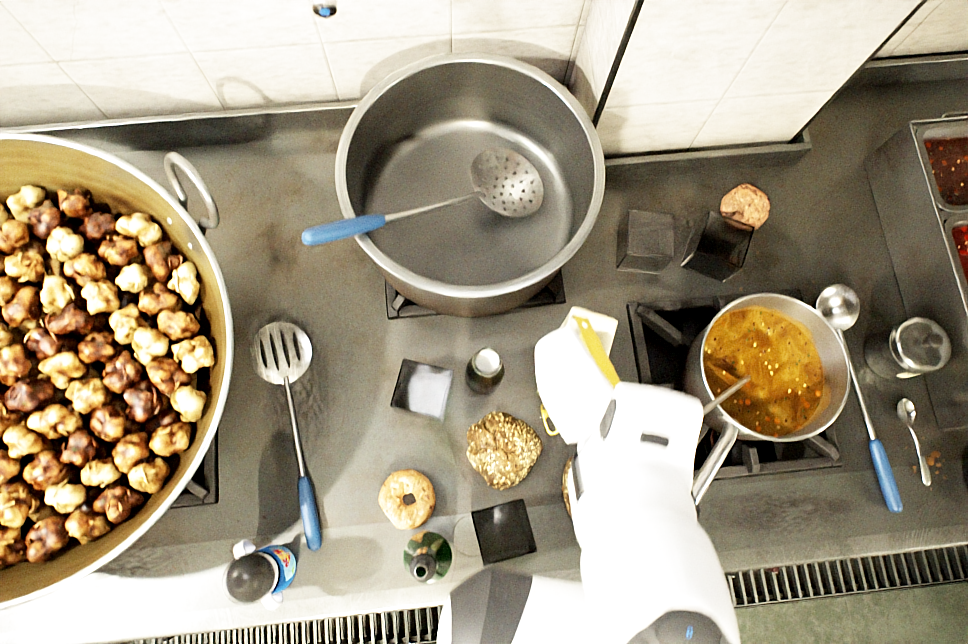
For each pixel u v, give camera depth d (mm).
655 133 1064
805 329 979
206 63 1008
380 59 1041
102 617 953
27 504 832
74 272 891
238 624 956
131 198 927
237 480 1008
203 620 956
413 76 960
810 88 982
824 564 1781
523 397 1053
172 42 956
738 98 988
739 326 988
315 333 1071
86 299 950
